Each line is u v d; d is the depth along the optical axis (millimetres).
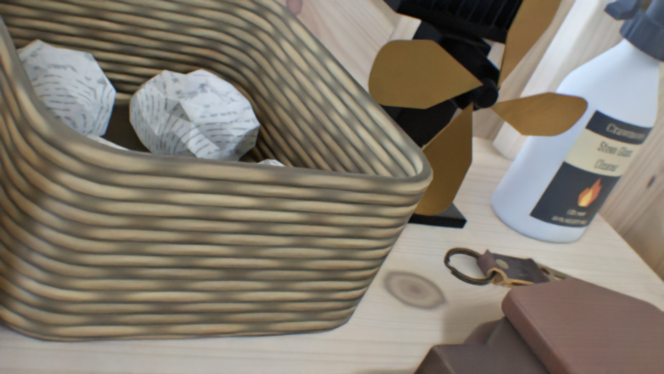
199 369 381
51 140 311
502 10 557
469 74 508
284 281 397
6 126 331
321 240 392
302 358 418
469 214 627
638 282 661
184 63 534
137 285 355
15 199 325
